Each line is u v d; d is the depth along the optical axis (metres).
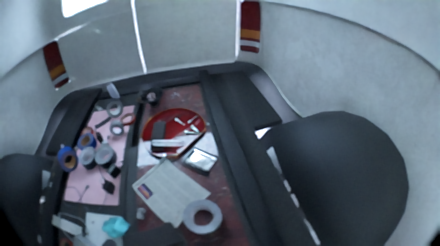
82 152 0.572
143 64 1.215
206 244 0.371
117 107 0.980
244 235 0.401
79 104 1.002
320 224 0.339
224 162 0.675
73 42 0.846
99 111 0.932
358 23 0.370
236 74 1.384
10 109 0.267
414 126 0.236
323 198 0.351
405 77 0.264
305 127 0.474
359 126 0.397
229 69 1.520
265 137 0.748
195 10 1.077
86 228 0.293
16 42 0.269
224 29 1.224
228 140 0.731
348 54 0.501
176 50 1.214
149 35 1.087
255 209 0.456
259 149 0.732
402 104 0.289
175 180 0.586
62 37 0.762
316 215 0.368
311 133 0.428
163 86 1.188
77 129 0.709
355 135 0.365
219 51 1.322
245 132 0.827
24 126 0.401
